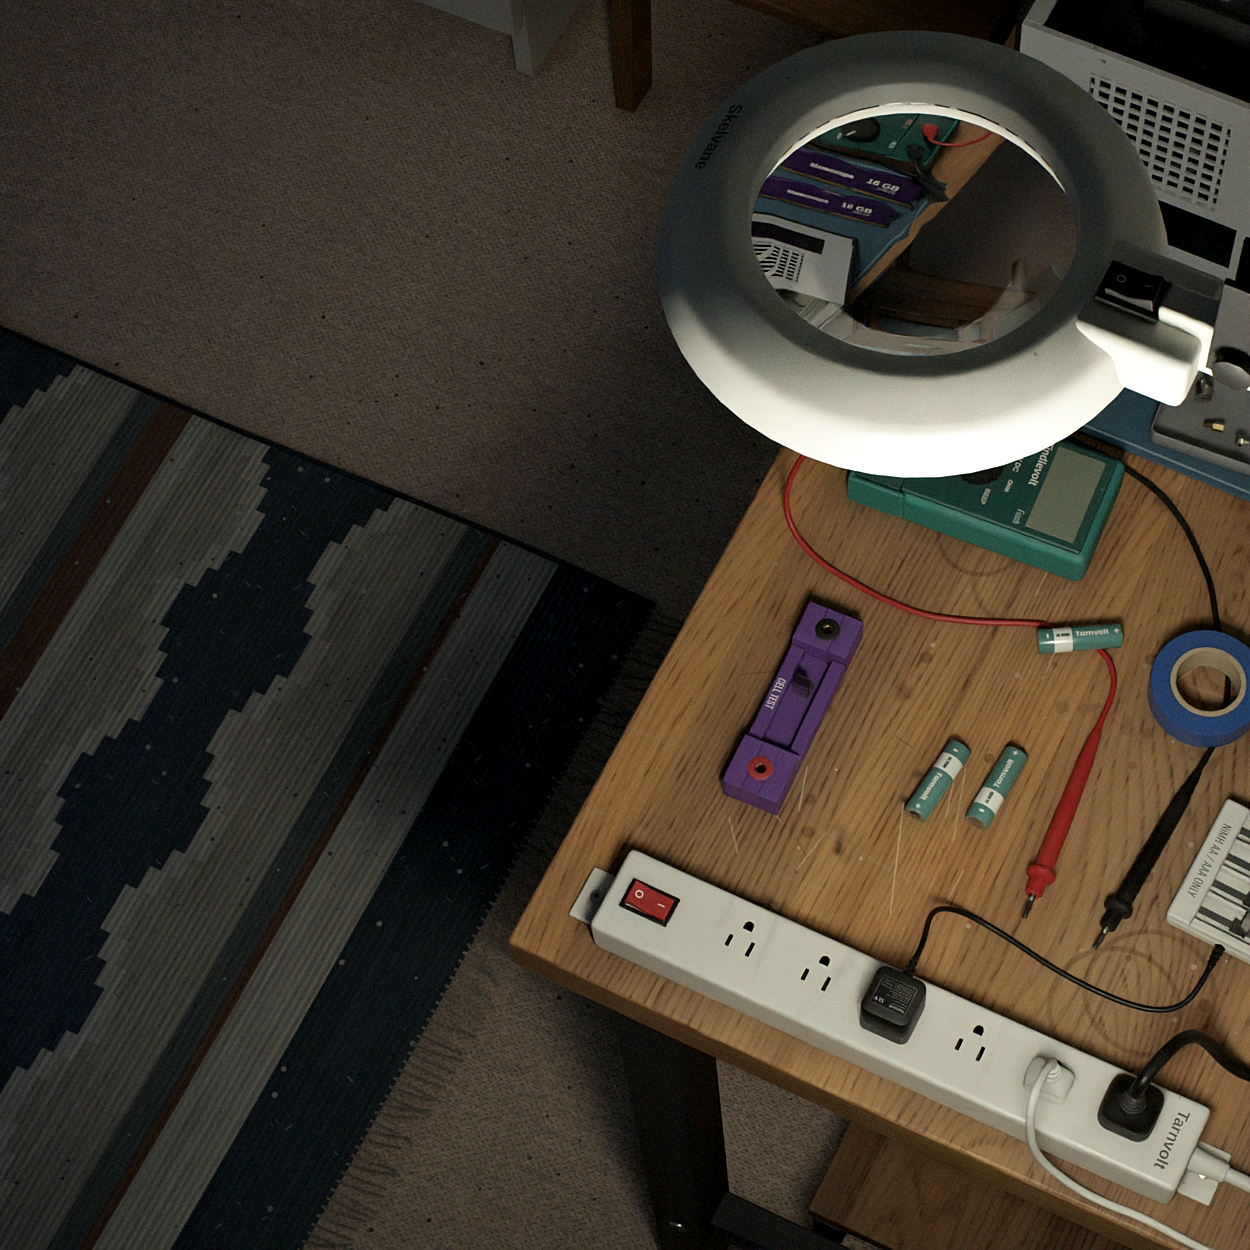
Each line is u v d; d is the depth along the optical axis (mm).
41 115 2887
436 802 2516
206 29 2923
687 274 928
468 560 2621
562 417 2688
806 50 967
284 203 2817
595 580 2603
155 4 2942
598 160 2817
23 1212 2370
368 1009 2434
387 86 2874
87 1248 2353
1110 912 1560
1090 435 1707
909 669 1647
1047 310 910
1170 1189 1470
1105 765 1613
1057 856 1581
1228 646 1618
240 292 2773
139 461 2689
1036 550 1649
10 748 2563
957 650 1651
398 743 2543
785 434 916
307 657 2587
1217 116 1596
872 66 954
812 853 1601
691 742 1635
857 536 1687
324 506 2655
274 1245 2346
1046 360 901
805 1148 2362
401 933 2463
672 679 1653
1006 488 1660
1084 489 1656
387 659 2581
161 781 2540
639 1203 2349
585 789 2518
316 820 2514
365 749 2542
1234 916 1556
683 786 1623
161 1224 2359
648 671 2565
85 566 2642
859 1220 2115
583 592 2599
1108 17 1817
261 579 2625
